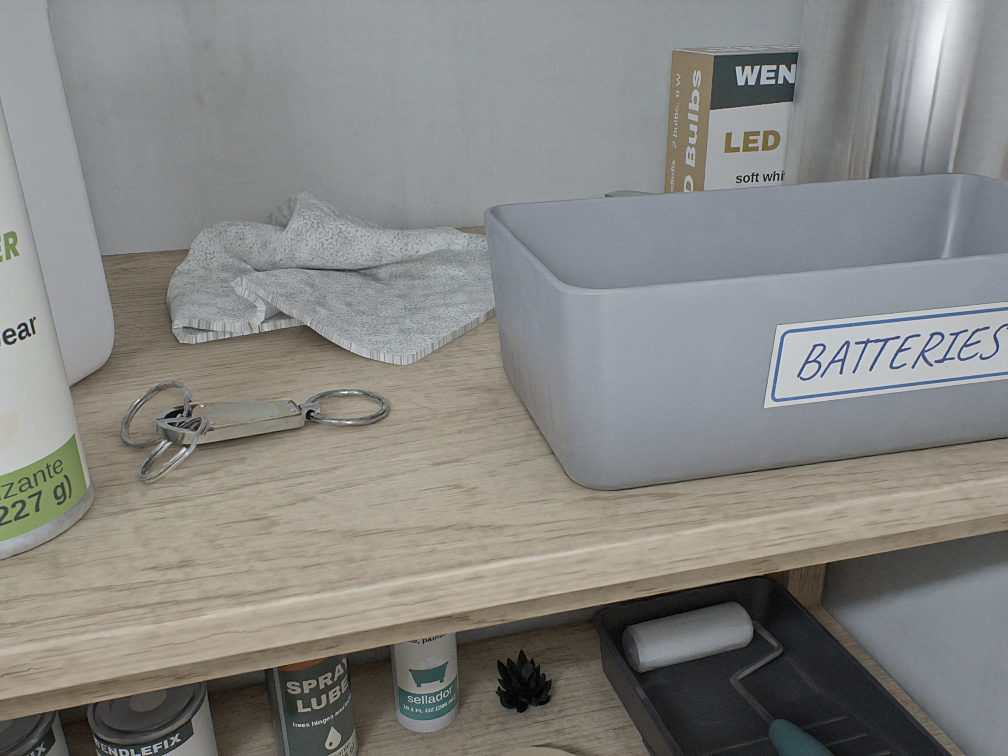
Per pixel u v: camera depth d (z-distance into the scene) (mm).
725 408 268
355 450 307
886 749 613
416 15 558
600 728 661
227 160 561
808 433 280
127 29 520
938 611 668
